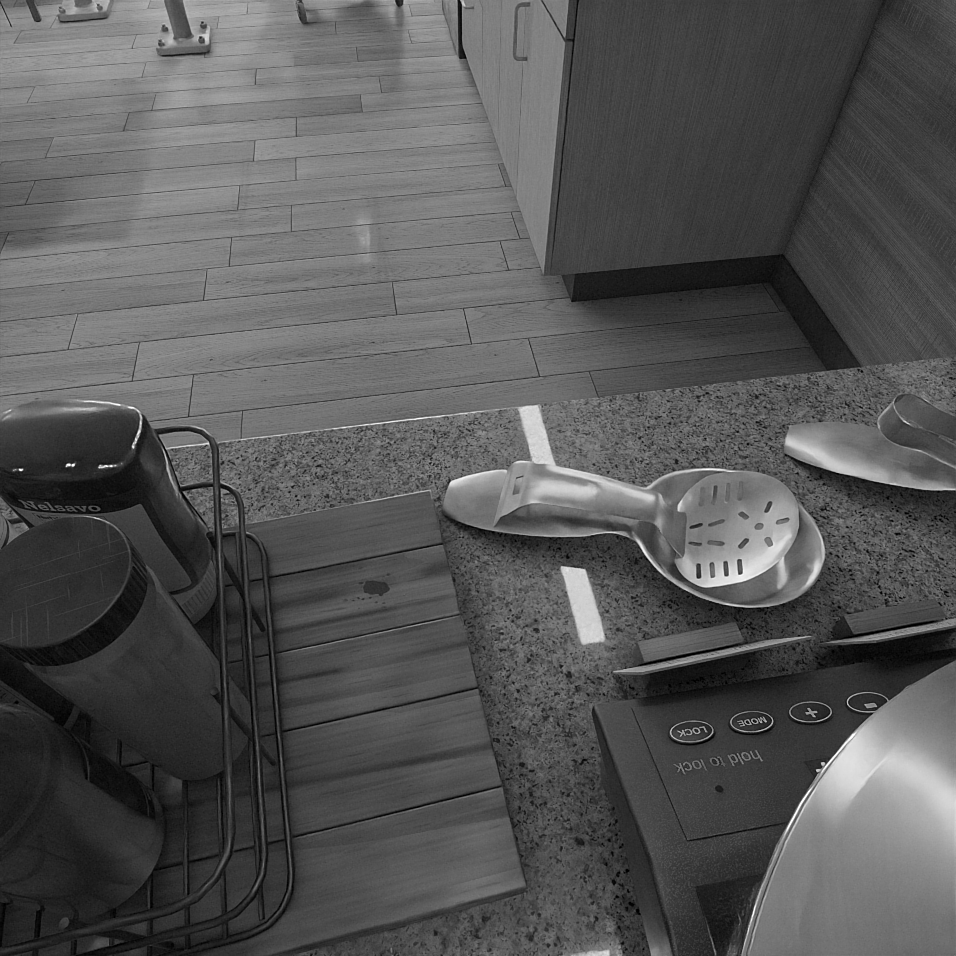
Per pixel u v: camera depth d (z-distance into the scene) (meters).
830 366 1.888
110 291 2.093
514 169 2.189
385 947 0.356
